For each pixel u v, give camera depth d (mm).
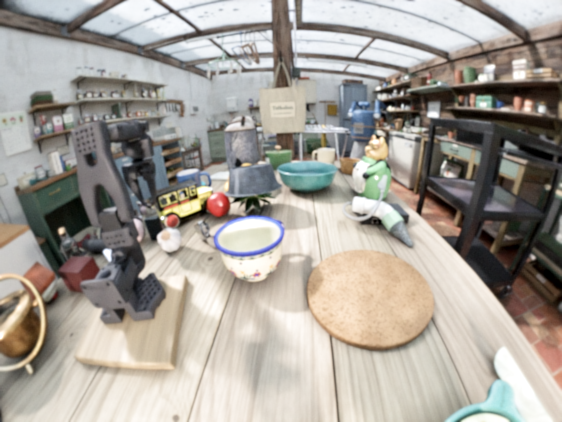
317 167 737
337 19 1833
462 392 116
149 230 400
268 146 3069
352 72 4346
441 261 314
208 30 2019
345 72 4359
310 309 250
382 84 4641
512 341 141
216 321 235
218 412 131
